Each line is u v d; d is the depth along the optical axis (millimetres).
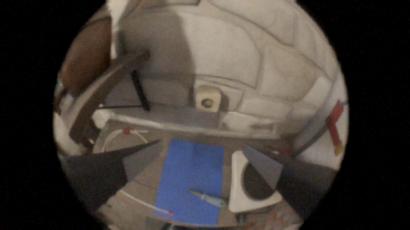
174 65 247
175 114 413
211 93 263
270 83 249
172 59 233
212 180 349
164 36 182
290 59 170
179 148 435
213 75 262
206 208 268
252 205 226
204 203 283
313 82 182
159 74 280
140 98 337
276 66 203
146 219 585
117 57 200
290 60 172
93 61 78
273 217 549
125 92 331
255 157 65
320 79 154
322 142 208
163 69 258
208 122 432
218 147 448
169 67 252
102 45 80
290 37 120
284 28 109
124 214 519
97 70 100
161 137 468
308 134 345
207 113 387
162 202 269
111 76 112
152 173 349
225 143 467
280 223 393
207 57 223
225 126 437
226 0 100
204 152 429
